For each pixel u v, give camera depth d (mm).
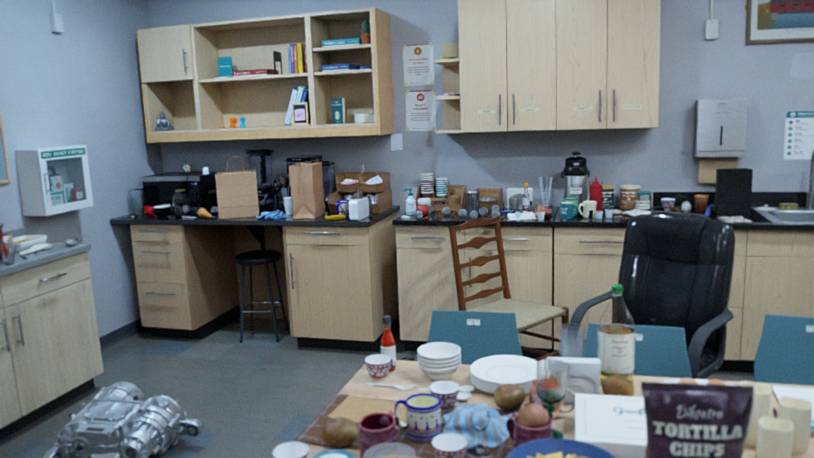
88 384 3944
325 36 4639
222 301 5054
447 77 4505
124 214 4851
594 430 1582
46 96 4122
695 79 4090
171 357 4460
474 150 4559
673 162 4217
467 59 4128
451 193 4631
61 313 3634
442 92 4546
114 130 4733
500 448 1655
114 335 4755
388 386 2067
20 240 3826
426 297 4222
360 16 4498
